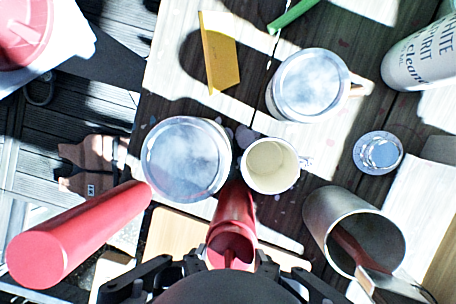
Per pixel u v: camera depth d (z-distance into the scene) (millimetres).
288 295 69
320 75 244
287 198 364
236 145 360
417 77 269
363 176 349
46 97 1231
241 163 272
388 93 328
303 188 359
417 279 361
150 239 383
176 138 246
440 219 345
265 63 339
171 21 344
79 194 1204
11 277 1516
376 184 347
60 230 183
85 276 1832
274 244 377
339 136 343
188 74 352
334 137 344
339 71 241
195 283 67
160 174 253
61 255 176
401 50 281
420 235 351
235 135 358
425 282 305
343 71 238
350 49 325
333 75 243
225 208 240
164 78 357
